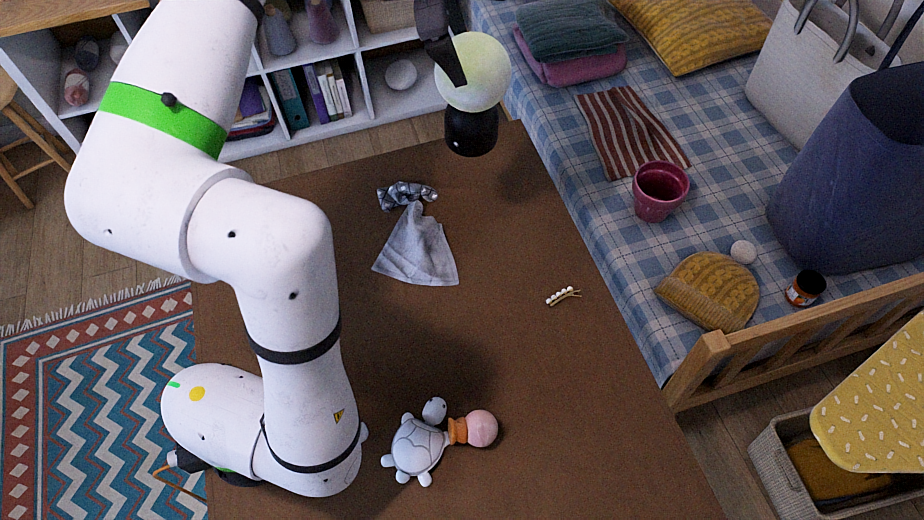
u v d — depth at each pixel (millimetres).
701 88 1898
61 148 2452
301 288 582
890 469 897
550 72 1868
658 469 1030
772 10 2052
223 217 562
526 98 1909
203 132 627
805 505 1504
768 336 1244
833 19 1617
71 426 1850
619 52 1904
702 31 1865
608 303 1207
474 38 856
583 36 1850
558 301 1203
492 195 1365
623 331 1172
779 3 2013
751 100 1838
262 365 682
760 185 1679
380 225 1329
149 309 2066
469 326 1188
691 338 1436
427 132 2492
